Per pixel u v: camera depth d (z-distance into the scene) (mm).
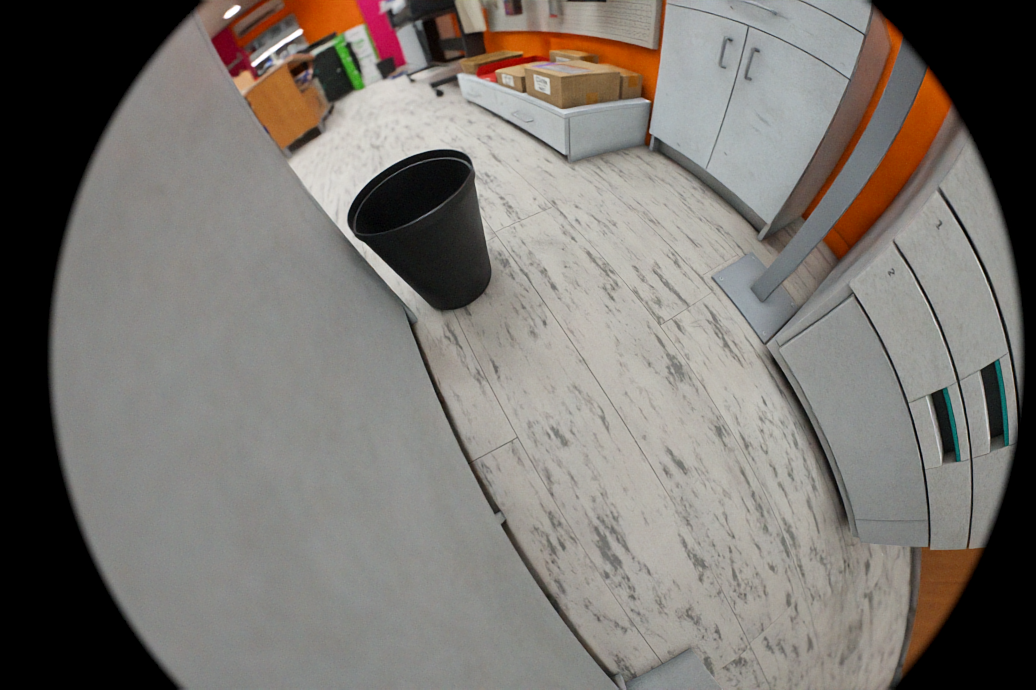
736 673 247
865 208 400
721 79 388
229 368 94
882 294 180
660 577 404
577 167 816
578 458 510
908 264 121
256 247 143
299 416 143
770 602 321
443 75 1674
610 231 696
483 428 545
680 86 515
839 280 318
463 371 592
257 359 121
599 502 476
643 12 365
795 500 407
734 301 585
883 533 181
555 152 864
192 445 53
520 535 465
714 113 497
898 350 171
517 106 816
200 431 61
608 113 687
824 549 334
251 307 127
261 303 139
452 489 327
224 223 103
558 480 498
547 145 888
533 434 533
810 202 614
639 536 443
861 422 271
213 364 82
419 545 189
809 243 362
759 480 444
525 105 770
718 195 739
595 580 419
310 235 251
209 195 82
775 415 486
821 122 239
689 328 580
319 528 108
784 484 428
